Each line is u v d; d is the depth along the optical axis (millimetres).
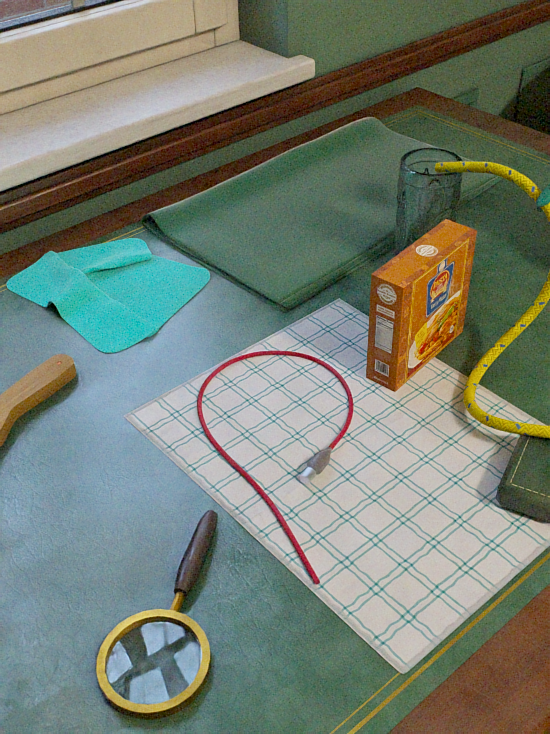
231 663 638
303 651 644
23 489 778
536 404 847
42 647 653
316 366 901
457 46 1517
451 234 853
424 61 1477
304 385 877
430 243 841
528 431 768
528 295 990
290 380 884
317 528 733
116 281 1034
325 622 663
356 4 1332
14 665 642
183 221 1118
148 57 1265
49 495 772
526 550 709
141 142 1181
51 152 1072
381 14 1378
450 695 614
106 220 1152
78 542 730
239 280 1018
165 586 693
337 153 1270
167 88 1216
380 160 1252
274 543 722
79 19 1151
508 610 666
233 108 1262
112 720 606
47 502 766
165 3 1216
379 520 738
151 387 883
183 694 609
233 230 1110
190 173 1274
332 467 787
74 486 780
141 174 1204
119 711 610
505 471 749
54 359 894
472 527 729
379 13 1374
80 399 872
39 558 718
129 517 750
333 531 730
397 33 1424
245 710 609
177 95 1196
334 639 651
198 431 830
